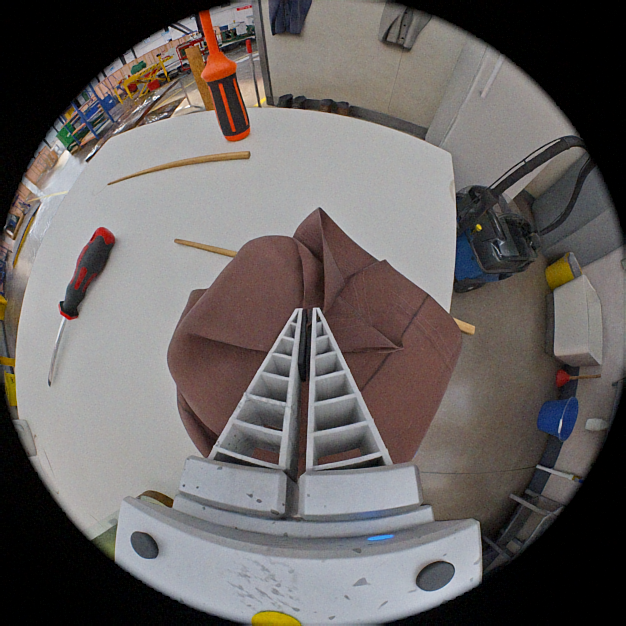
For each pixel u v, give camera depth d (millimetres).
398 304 127
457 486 698
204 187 161
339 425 70
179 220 154
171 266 145
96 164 200
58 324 134
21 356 119
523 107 263
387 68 713
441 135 770
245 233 149
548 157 208
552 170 644
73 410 114
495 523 568
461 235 733
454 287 860
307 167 164
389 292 124
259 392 68
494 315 887
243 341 98
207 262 145
